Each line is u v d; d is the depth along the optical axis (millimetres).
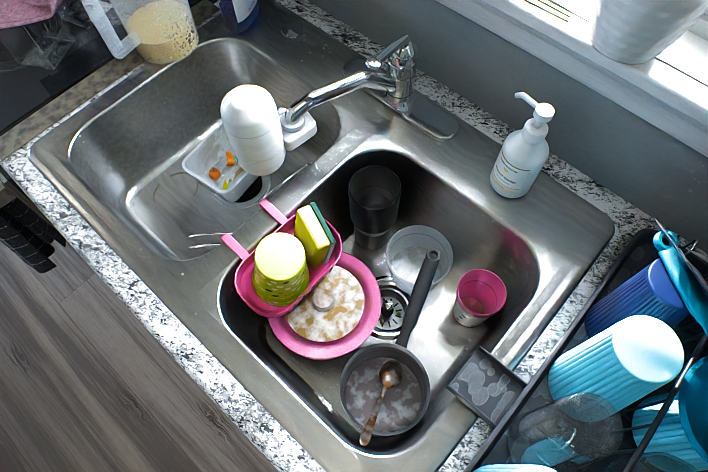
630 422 581
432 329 867
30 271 1720
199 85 990
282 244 645
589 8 615
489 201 764
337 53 913
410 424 721
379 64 676
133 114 909
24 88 891
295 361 845
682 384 472
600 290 663
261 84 1000
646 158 686
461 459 601
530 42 675
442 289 901
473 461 569
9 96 882
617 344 467
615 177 750
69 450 1450
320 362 843
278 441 614
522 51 710
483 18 702
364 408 803
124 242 740
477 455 572
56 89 888
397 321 909
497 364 632
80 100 871
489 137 821
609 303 599
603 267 714
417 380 821
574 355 560
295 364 842
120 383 1540
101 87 884
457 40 784
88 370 1559
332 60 905
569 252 723
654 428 473
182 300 697
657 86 560
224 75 1011
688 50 580
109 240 741
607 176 760
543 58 680
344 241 947
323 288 809
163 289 704
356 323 784
